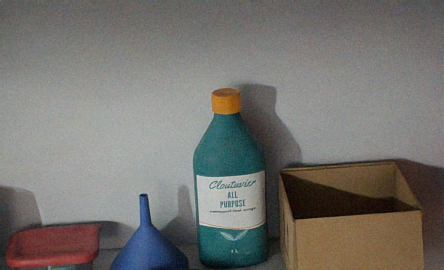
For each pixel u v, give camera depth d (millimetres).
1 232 1529
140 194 1441
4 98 1448
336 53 1455
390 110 1494
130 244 1455
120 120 1473
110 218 1532
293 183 1489
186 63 1446
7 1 1395
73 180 1504
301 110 1485
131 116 1471
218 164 1412
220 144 1408
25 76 1438
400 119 1501
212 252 1466
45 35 1417
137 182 1512
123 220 1535
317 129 1498
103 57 1435
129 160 1498
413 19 1443
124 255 1456
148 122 1477
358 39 1449
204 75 1455
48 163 1491
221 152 1409
